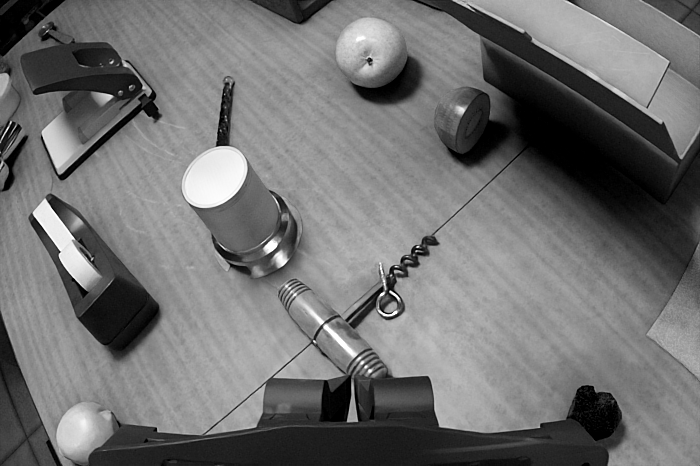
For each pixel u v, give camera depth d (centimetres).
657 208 41.7
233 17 66.1
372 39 48.6
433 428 13.9
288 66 59.0
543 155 46.6
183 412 43.3
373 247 46.4
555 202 44.3
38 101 70.0
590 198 43.7
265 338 44.8
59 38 74.8
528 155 47.0
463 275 43.4
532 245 43.1
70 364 48.0
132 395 45.0
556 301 40.5
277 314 45.6
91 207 56.6
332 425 13.9
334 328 40.9
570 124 45.5
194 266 49.7
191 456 14.1
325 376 42.2
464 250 44.3
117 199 56.1
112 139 60.8
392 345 42.1
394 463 13.9
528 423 36.8
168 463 15.7
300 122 54.6
